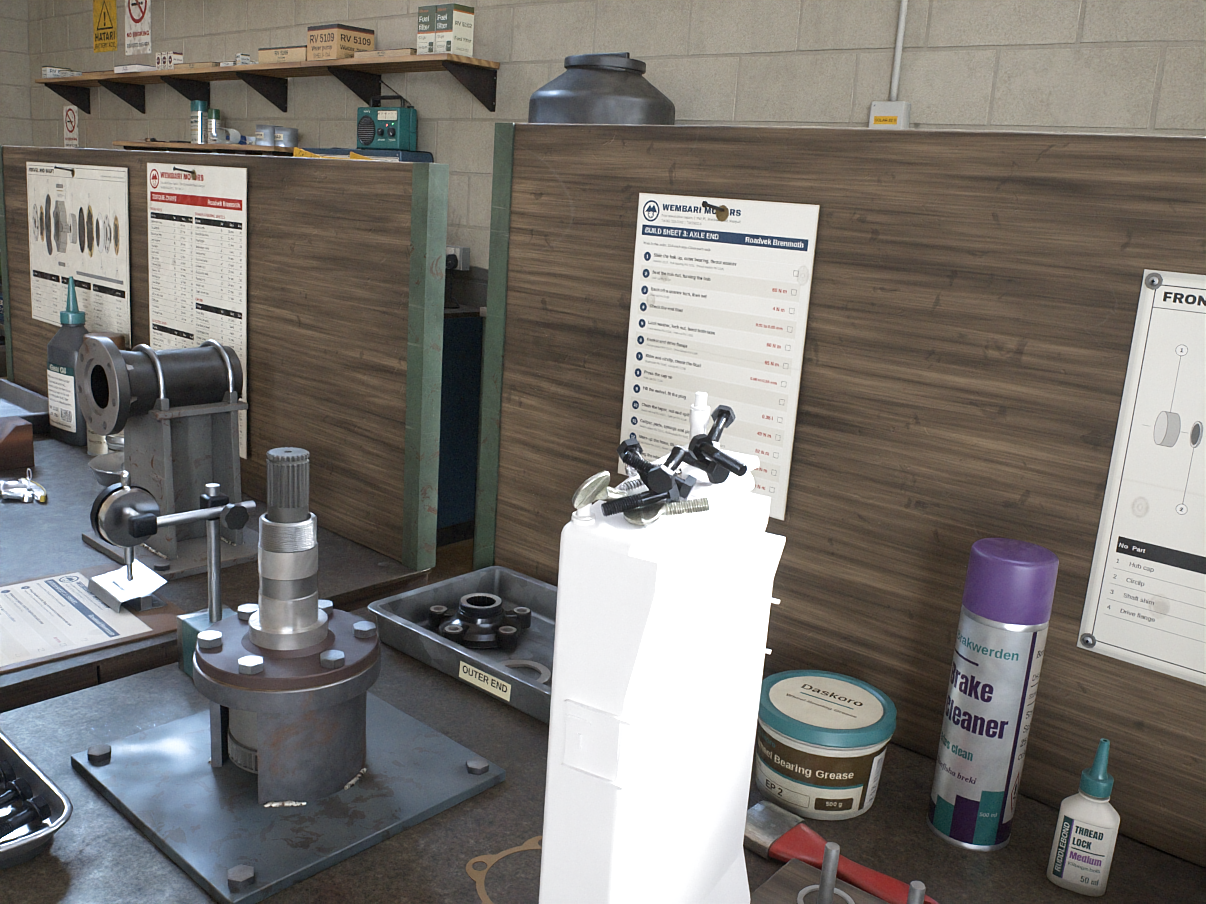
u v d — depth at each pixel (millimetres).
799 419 999
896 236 911
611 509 418
